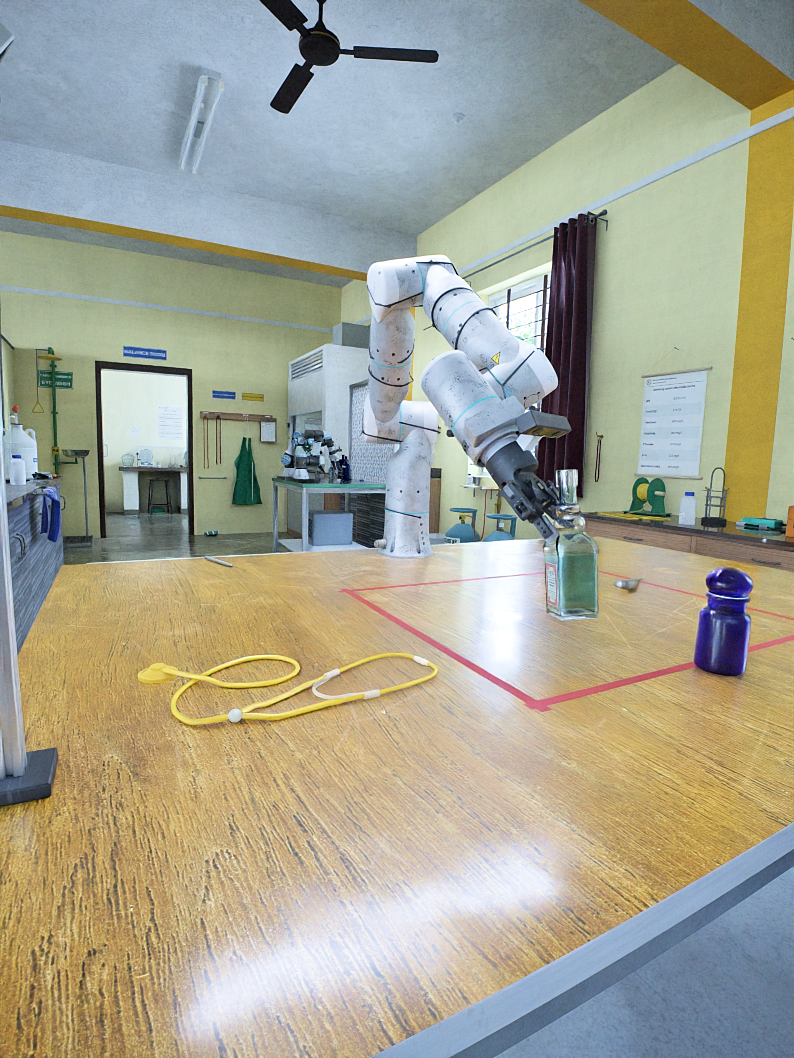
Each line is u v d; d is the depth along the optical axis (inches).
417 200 195.16
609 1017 31.23
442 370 35.55
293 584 44.03
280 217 199.66
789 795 16.87
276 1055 8.93
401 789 16.96
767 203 105.21
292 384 283.86
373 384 53.53
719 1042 29.55
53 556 137.67
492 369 38.99
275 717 21.07
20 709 16.14
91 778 16.77
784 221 102.64
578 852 14.28
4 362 213.08
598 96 133.48
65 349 243.07
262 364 286.77
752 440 110.66
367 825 15.19
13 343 233.12
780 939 36.64
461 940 11.46
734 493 114.49
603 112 139.70
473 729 21.00
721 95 111.75
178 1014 9.55
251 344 282.69
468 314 40.77
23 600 90.51
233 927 11.57
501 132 151.37
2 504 14.93
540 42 116.19
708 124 114.84
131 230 179.35
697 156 117.04
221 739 19.57
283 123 149.98
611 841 14.73
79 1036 9.00
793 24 95.01
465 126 149.23
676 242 123.65
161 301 259.55
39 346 238.03
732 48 90.14
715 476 118.20
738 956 35.35
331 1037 9.29
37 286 234.48
